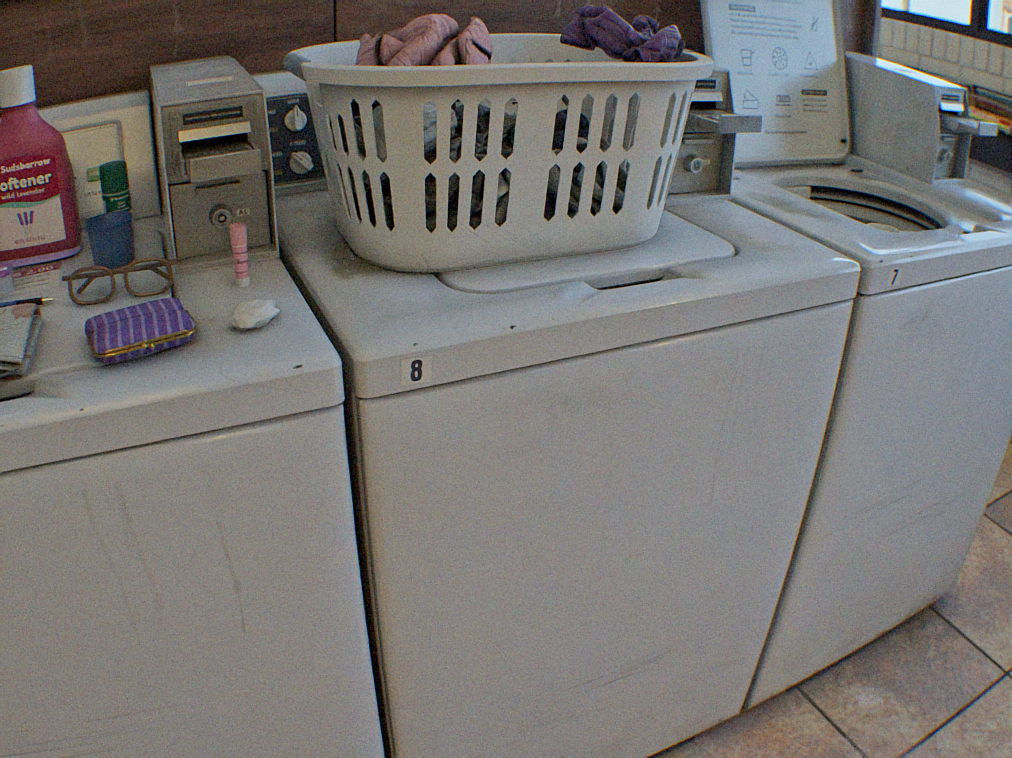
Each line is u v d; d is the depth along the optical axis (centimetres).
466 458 82.6
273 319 78.3
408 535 83.8
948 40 247.9
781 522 112.8
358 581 84.0
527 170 84.8
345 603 84.3
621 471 93.1
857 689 143.9
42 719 73.8
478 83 75.1
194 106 84.5
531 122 81.6
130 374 67.9
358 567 83.5
